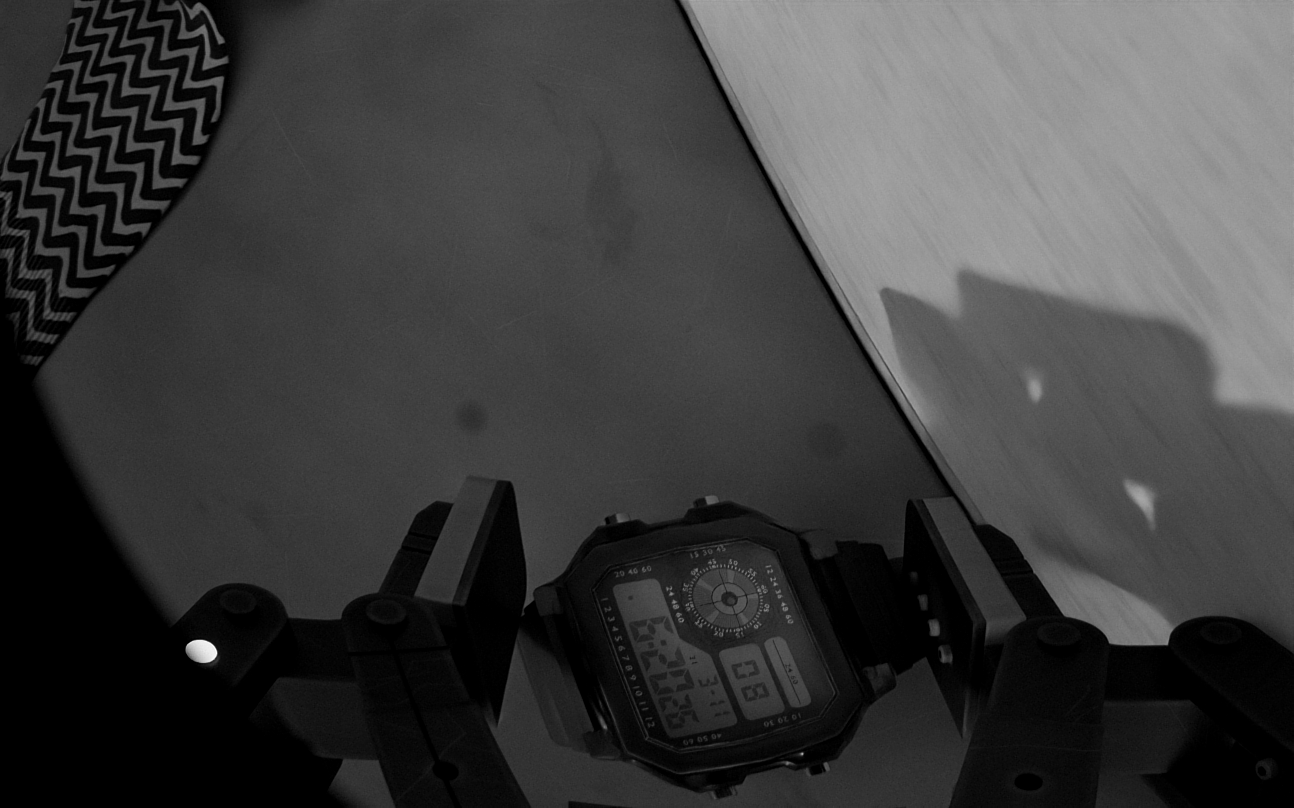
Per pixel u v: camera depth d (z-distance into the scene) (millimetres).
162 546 100
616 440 157
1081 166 103
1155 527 109
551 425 155
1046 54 104
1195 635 87
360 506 129
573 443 154
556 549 138
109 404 114
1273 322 82
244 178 167
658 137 209
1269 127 77
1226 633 85
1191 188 88
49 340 113
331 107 188
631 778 109
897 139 144
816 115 172
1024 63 108
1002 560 114
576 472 150
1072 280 111
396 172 183
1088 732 64
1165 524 106
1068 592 137
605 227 190
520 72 211
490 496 102
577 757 109
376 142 186
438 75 204
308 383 142
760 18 186
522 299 172
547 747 108
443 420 148
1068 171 106
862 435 171
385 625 64
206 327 139
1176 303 94
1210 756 79
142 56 173
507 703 112
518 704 113
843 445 169
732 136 215
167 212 152
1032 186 113
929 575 112
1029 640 87
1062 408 122
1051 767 59
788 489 160
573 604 93
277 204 166
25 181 133
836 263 187
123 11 179
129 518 100
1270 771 63
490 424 151
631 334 174
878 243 163
